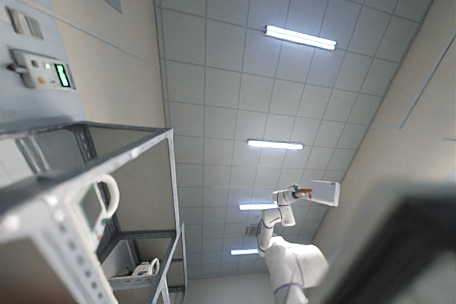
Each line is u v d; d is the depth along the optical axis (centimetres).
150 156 93.9
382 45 200.1
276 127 228.9
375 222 20.1
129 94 124.1
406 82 207.1
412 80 200.5
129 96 124.3
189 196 261.3
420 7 187.2
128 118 125.2
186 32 163.6
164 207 113.0
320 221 350.0
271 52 184.2
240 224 312.8
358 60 203.9
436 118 174.8
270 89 203.1
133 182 100.0
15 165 58.8
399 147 209.3
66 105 75.9
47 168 69.7
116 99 110.0
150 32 148.6
